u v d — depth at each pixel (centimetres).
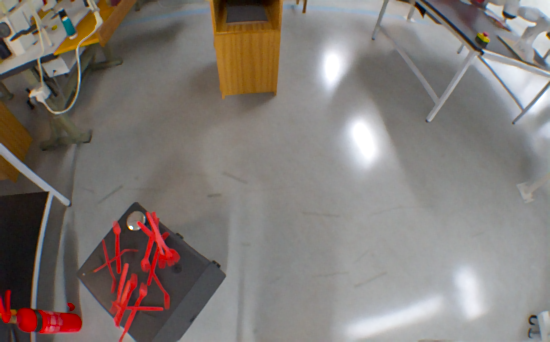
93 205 125.6
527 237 131.0
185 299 75.2
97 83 181.8
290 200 137.5
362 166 152.4
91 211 123.6
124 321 66.0
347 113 175.4
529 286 111.6
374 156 157.1
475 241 129.3
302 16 255.7
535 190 154.2
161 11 257.1
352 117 173.7
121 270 75.0
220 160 147.8
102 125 157.0
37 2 84.8
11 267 78.5
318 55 212.3
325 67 203.1
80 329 88.5
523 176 160.8
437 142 169.1
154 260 76.0
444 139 171.6
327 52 216.5
